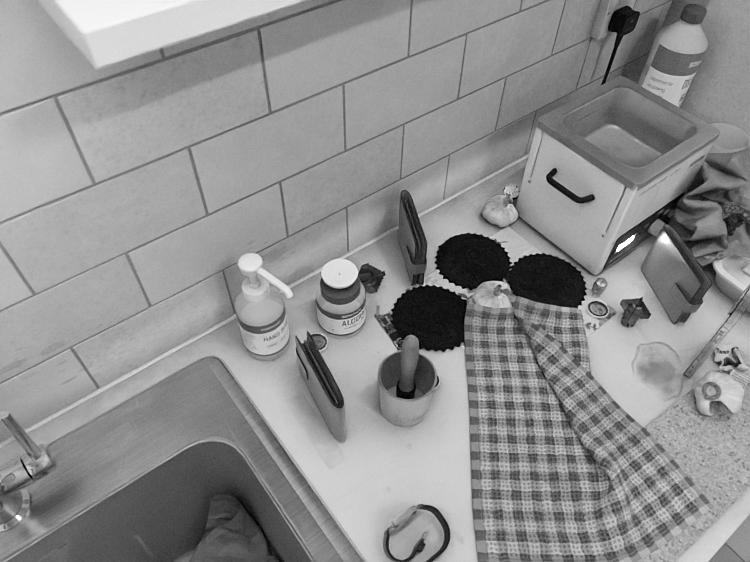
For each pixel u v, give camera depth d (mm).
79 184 580
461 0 746
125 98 554
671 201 909
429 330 852
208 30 355
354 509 695
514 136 1035
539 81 974
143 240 672
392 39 715
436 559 662
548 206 922
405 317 865
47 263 613
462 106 887
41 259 606
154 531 804
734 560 1522
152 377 798
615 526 672
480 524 684
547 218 937
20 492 687
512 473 723
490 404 780
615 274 930
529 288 904
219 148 657
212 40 572
